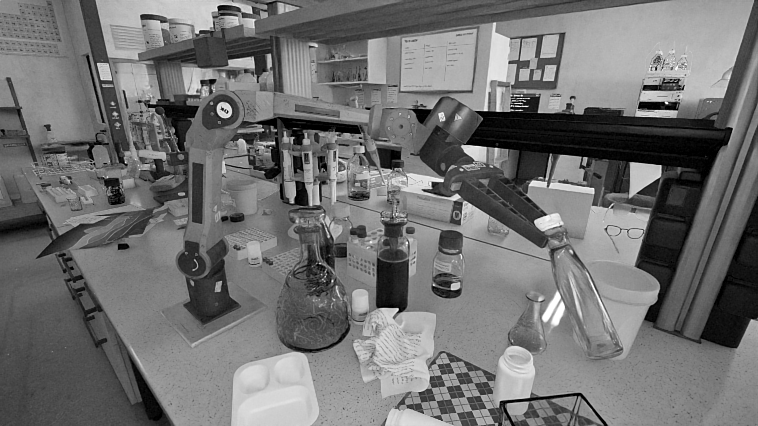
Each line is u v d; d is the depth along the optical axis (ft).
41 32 10.731
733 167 1.674
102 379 5.224
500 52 10.932
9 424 4.446
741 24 11.347
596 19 13.959
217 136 1.696
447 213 3.829
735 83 1.660
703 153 1.683
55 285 7.835
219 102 1.618
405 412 1.318
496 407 1.515
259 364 1.680
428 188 4.226
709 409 1.512
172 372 1.703
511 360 1.419
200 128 1.672
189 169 1.793
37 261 8.975
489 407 1.515
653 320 2.103
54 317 6.685
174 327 2.018
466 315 2.189
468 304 2.308
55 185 5.282
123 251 3.044
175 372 1.703
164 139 6.508
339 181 5.566
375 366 1.690
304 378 1.598
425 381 1.602
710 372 1.724
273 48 3.859
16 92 10.608
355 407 1.524
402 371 1.656
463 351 1.873
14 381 5.138
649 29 12.953
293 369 1.731
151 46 5.723
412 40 11.787
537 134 2.126
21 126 10.835
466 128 1.662
